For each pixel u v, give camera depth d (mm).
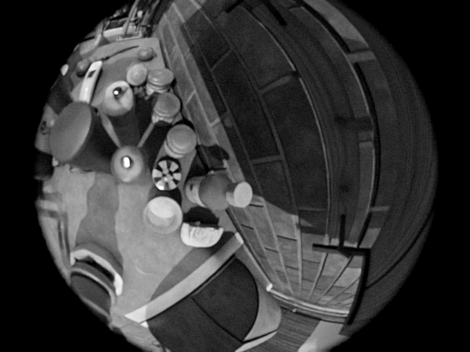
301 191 182
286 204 218
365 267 65
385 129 56
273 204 243
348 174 93
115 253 132
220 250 338
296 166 170
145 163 105
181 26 134
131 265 150
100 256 84
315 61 63
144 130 221
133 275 142
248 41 108
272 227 290
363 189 103
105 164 85
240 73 152
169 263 222
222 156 292
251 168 245
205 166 368
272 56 107
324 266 206
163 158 255
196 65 193
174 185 248
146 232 203
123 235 161
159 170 225
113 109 72
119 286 81
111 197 158
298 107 128
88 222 101
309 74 76
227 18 87
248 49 118
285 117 147
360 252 96
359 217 116
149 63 198
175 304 180
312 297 348
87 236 88
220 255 335
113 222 151
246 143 218
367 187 98
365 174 96
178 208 241
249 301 183
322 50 51
